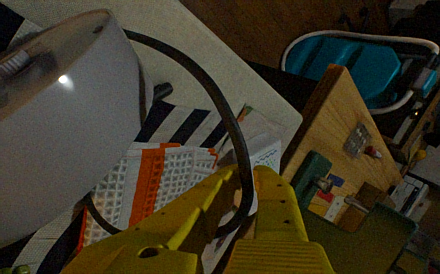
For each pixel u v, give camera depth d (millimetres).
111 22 112
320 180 514
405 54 1574
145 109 124
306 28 1755
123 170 239
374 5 2189
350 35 1509
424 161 2287
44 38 151
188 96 276
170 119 273
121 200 248
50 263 253
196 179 317
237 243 54
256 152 338
